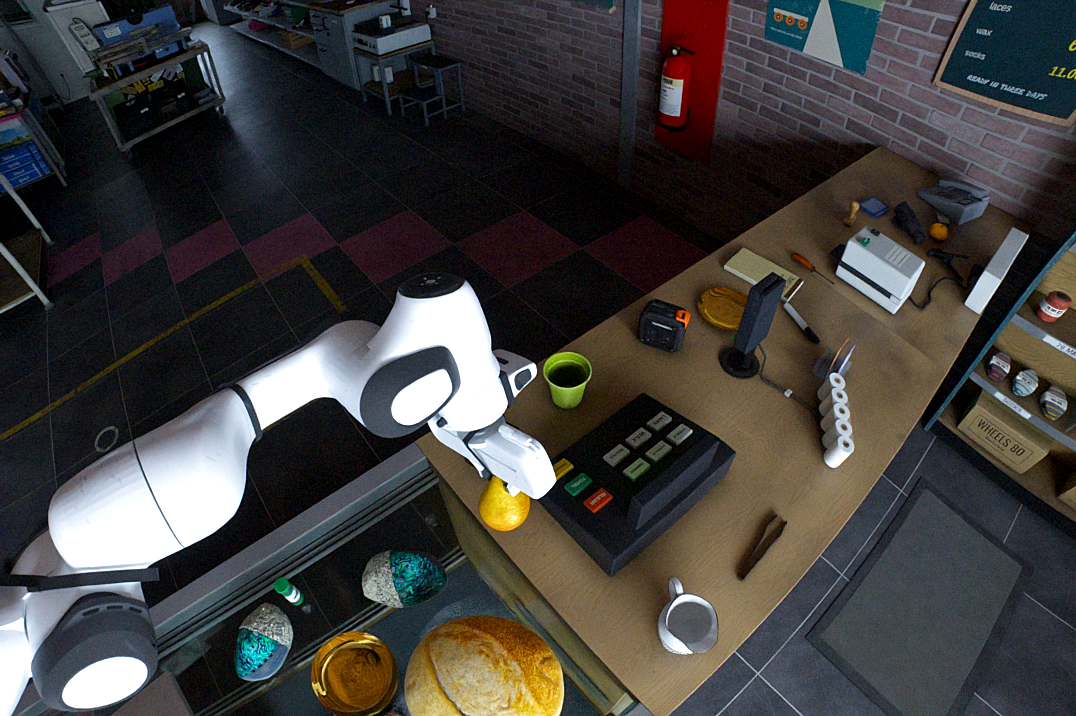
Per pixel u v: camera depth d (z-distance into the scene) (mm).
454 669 712
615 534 859
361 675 797
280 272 3027
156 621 841
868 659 1520
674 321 1139
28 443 2289
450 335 566
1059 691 1381
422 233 3167
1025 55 1335
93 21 4055
